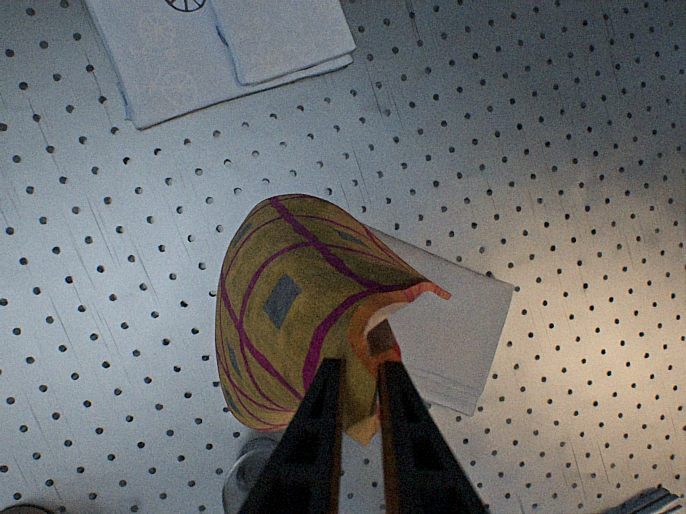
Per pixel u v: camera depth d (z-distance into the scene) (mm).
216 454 400
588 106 456
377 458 433
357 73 403
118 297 374
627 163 470
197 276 386
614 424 489
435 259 384
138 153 369
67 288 365
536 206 451
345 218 258
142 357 381
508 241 447
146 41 354
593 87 455
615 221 472
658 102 473
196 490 398
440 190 428
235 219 389
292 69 375
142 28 353
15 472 366
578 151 457
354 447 427
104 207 367
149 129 370
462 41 422
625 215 474
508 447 463
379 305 97
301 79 393
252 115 386
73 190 361
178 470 394
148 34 354
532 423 467
